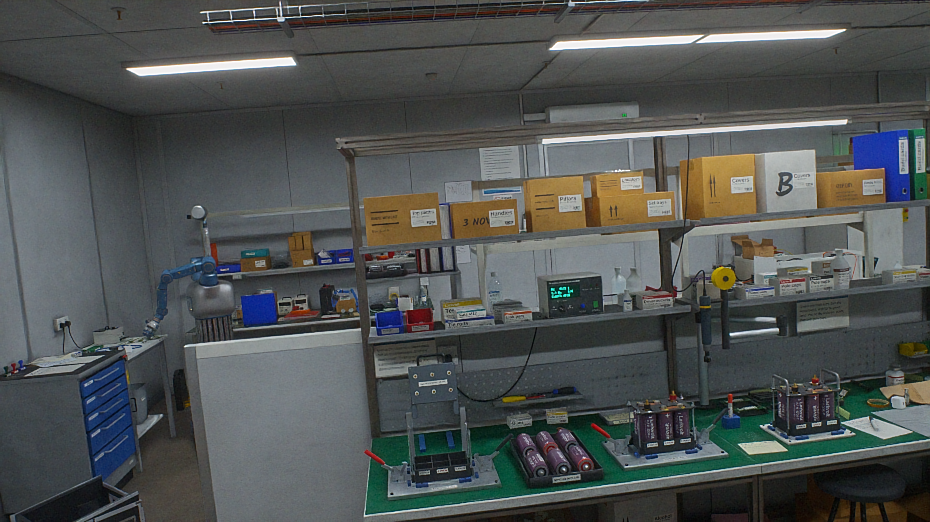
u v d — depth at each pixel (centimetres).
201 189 695.6
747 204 273.7
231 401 289.2
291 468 294.4
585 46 508.2
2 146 443.7
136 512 376.8
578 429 282.1
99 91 542.6
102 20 359.1
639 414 242.5
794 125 260.1
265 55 462.7
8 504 405.4
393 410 292.4
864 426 256.6
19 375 411.0
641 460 240.5
